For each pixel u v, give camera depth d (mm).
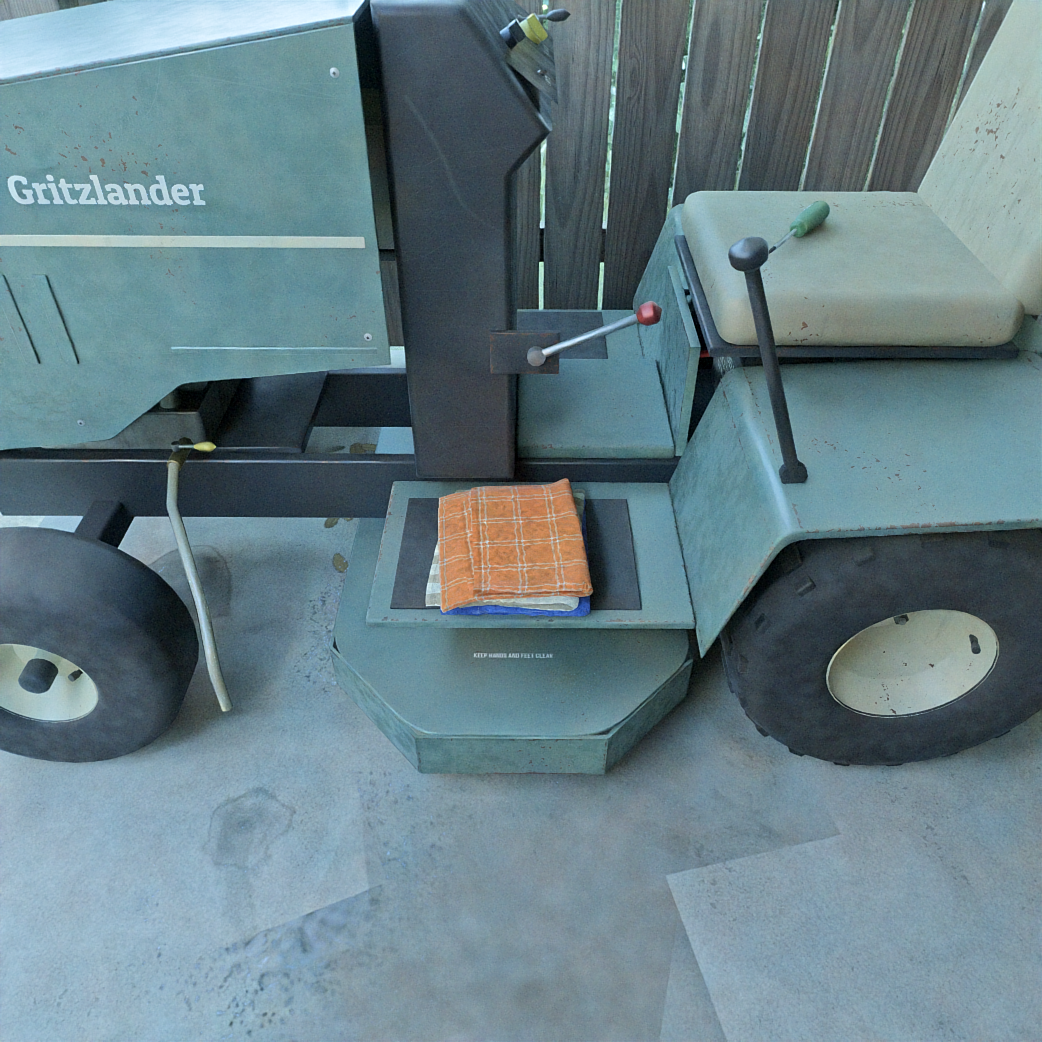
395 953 1095
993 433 1064
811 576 1056
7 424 1167
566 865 1185
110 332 1077
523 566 1128
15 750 1262
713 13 1727
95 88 896
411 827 1227
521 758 1210
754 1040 1021
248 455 1337
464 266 1062
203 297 1047
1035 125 1108
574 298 2125
